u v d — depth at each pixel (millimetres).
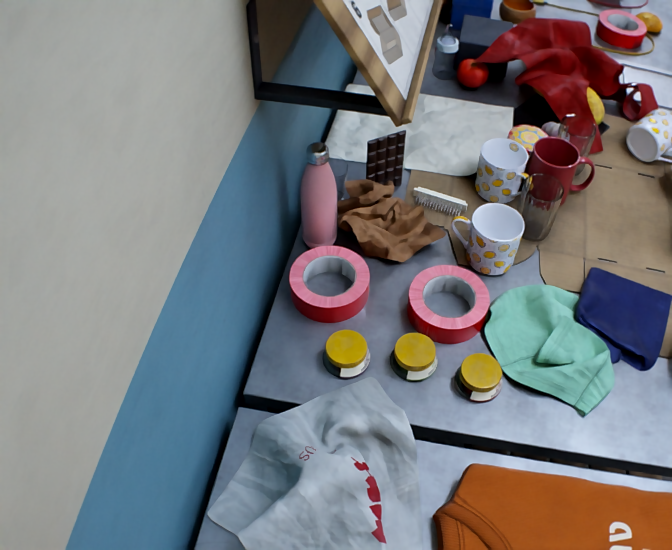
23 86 366
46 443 474
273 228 1047
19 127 373
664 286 1104
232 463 897
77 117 436
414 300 1013
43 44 375
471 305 1052
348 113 1308
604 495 852
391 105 767
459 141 1272
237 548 834
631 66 1458
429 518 870
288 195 1103
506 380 990
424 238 1102
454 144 1266
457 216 1057
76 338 498
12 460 430
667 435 952
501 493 855
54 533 502
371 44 746
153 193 589
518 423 952
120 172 518
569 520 838
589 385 974
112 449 595
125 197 536
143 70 516
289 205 1124
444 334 1000
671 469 927
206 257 766
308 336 1015
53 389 474
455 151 1255
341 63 1319
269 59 846
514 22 1502
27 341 429
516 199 1194
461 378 962
